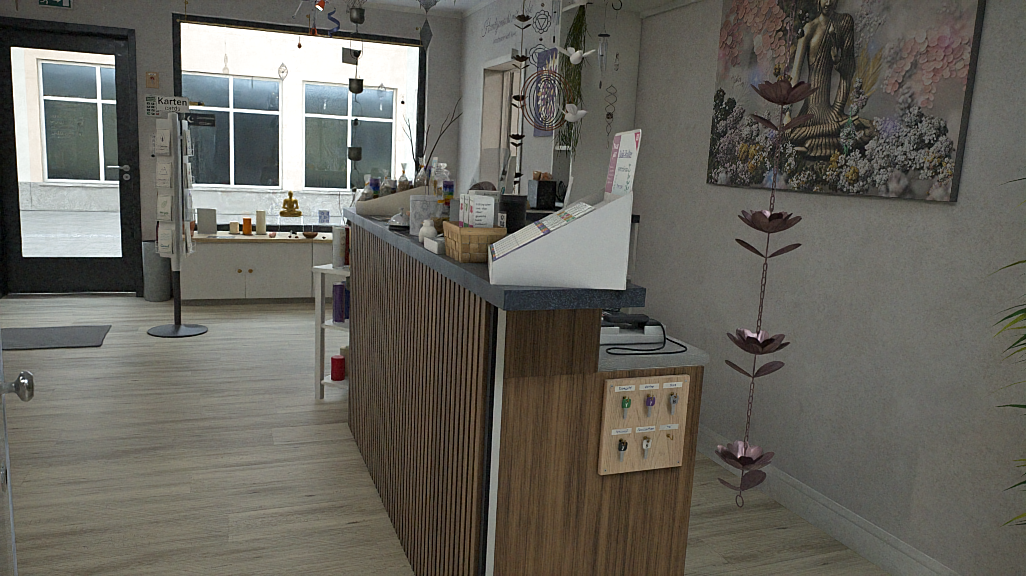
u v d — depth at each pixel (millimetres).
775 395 2913
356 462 3067
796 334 2801
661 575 1877
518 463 1672
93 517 2504
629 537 1820
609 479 1768
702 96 3334
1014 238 2017
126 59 5964
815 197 2702
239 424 3420
